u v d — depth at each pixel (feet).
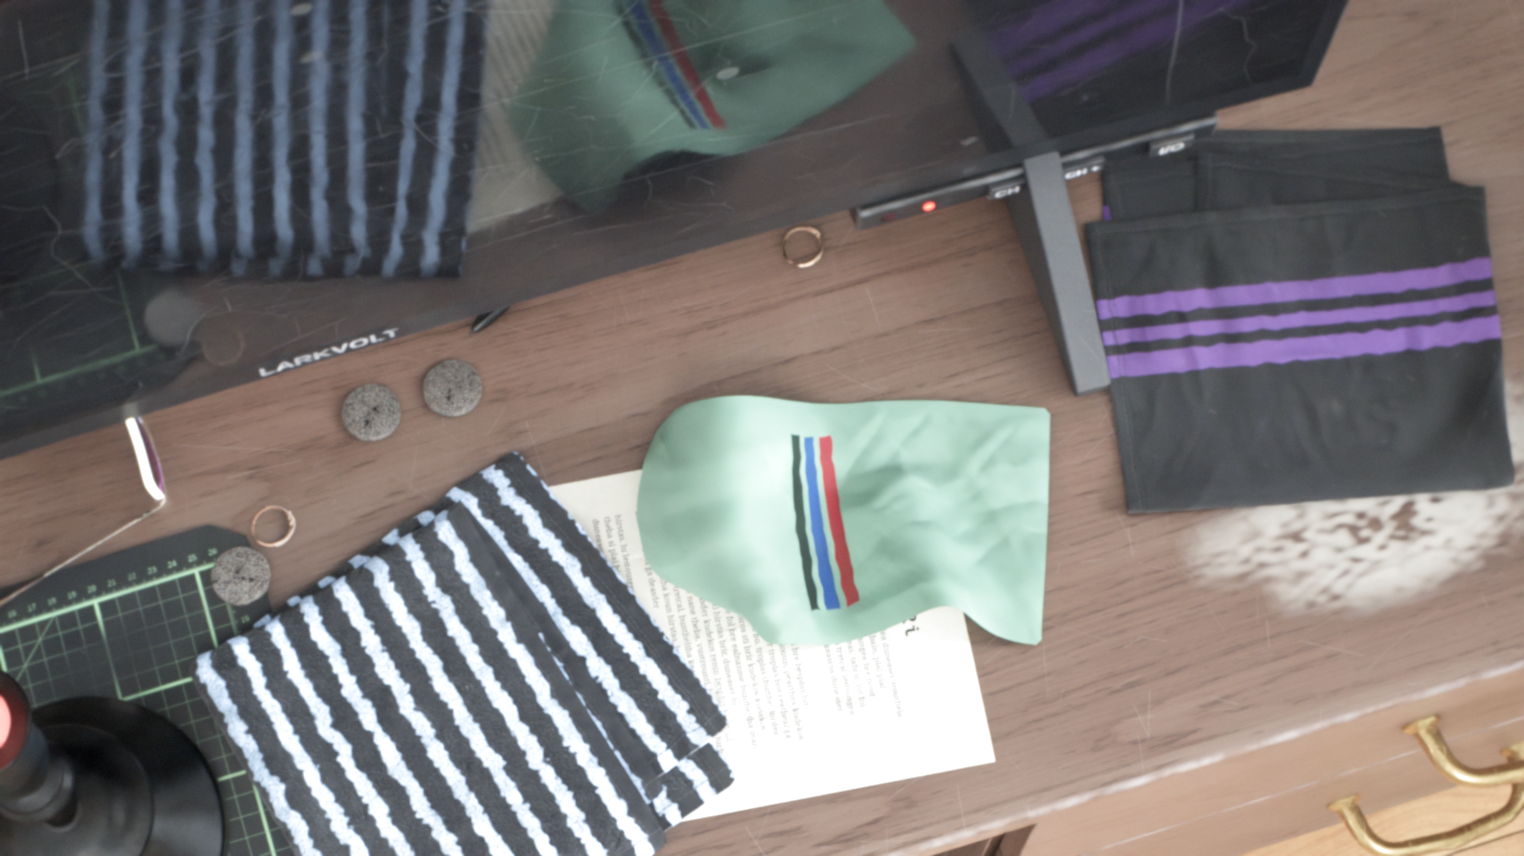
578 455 4.781
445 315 4.560
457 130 3.932
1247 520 4.770
